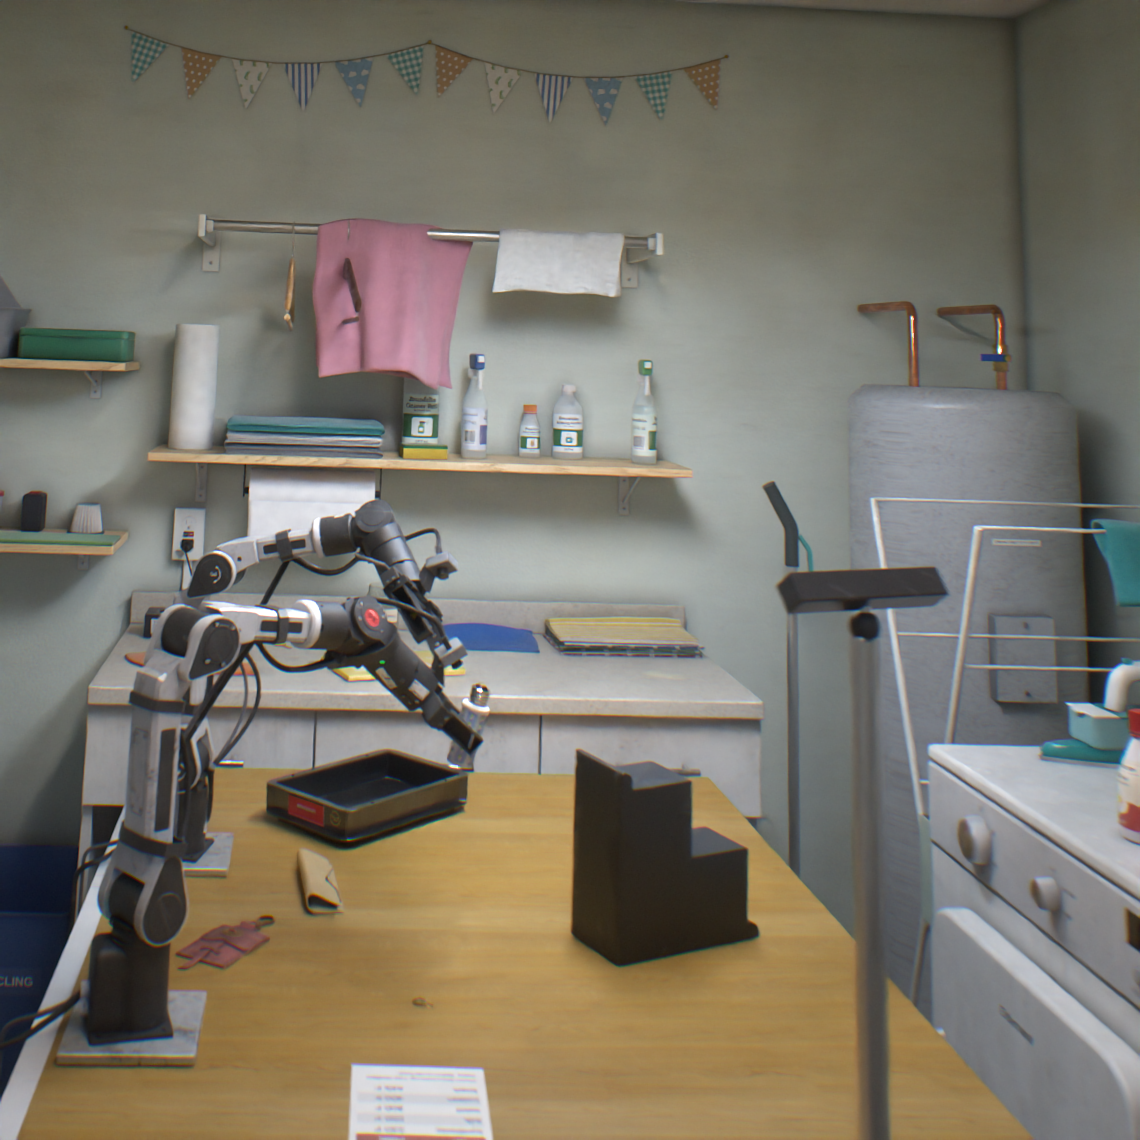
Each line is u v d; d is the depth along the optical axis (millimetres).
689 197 3403
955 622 2770
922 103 3479
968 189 3449
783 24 3491
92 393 3237
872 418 2961
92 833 2573
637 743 2618
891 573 1252
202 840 2034
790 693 2908
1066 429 2863
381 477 3111
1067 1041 1591
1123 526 2230
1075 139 3212
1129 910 1556
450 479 3257
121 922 1522
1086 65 3179
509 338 3320
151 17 3397
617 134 3419
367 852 2092
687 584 3250
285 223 3048
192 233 3316
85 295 3277
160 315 3280
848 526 3295
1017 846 1805
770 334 3359
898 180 3442
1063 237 3244
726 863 1825
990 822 1879
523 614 3182
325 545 2066
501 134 3401
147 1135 1328
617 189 3396
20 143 3327
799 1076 1482
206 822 2052
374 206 3353
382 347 2967
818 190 3426
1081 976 1652
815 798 3188
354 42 3417
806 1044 1553
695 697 2635
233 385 3263
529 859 2088
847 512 3300
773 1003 1649
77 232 3300
